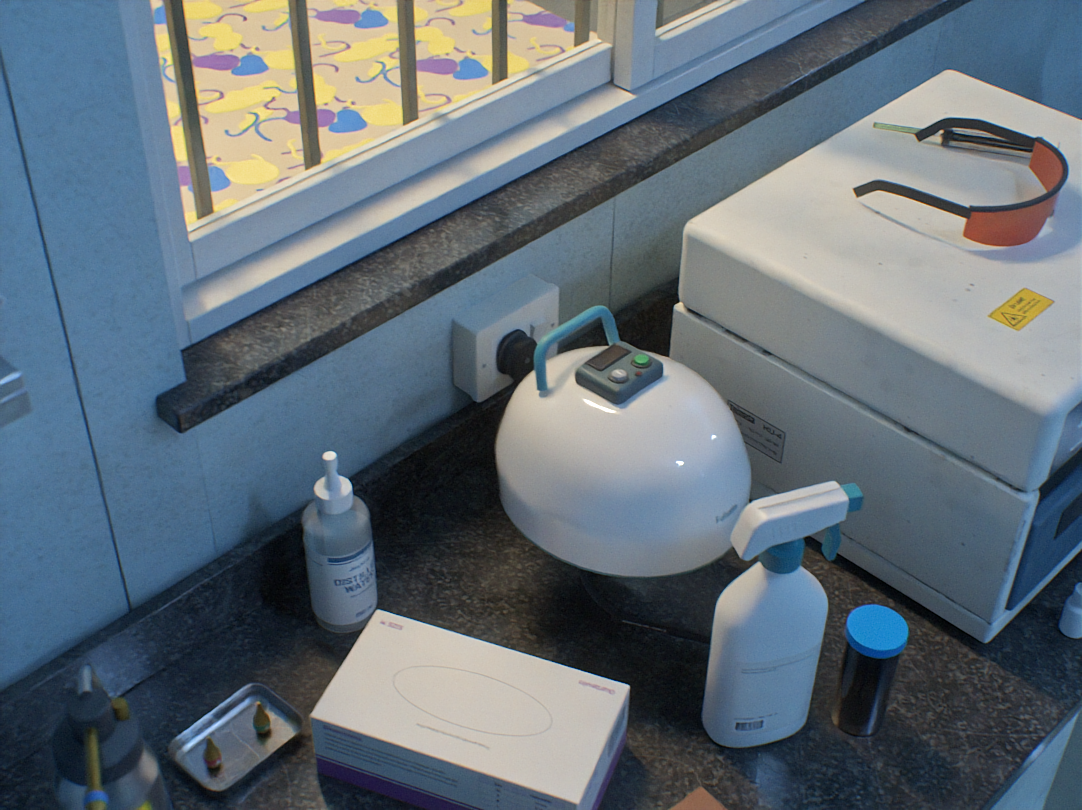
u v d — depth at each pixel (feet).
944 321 4.084
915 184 4.635
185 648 4.334
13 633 3.942
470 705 3.912
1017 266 4.295
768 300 4.346
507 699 3.929
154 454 4.014
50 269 3.500
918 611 4.518
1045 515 4.141
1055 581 4.622
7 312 3.460
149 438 3.973
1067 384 3.879
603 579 4.602
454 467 4.904
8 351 3.513
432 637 4.091
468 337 4.663
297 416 4.365
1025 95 7.103
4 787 3.984
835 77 5.721
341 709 3.896
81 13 3.240
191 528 4.255
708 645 4.402
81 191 3.453
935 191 4.605
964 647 4.410
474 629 4.437
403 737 3.830
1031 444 3.897
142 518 4.093
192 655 4.345
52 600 3.990
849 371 4.244
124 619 4.144
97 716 3.196
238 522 4.393
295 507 4.552
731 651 3.870
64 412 3.722
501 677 3.986
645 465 3.937
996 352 3.980
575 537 4.039
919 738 4.151
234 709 4.183
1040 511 4.151
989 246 4.373
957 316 4.103
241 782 3.976
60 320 3.582
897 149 4.800
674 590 4.570
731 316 4.488
